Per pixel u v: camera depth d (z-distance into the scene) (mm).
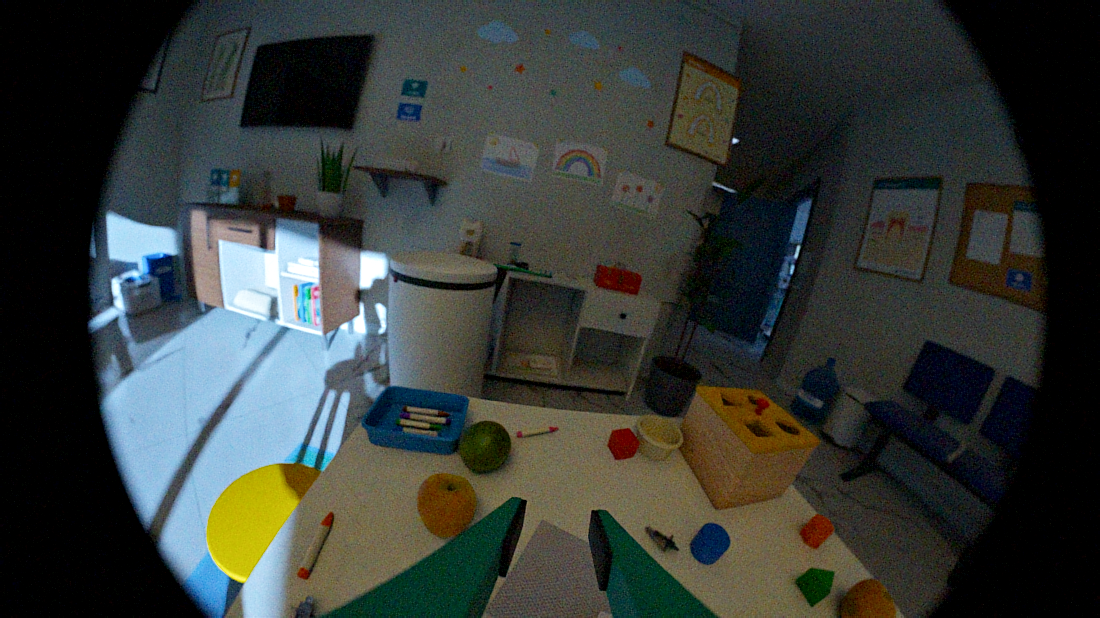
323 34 974
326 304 1140
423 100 1206
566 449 423
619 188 1464
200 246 881
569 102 1304
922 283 1052
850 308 1563
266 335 1130
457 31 1114
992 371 550
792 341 2057
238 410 658
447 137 1283
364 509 236
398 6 1010
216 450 483
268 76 932
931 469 769
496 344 1309
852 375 1461
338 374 1083
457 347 766
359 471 279
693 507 341
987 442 503
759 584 219
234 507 251
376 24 1023
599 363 1727
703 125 1400
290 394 854
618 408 1406
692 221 1567
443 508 221
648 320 1347
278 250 1004
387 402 397
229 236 910
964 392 675
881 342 1292
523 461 379
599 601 205
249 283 1174
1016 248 464
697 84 1325
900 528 623
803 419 1581
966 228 760
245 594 93
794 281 2361
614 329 1338
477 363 861
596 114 1337
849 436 1222
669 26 1213
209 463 434
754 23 1193
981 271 678
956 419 679
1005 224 518
